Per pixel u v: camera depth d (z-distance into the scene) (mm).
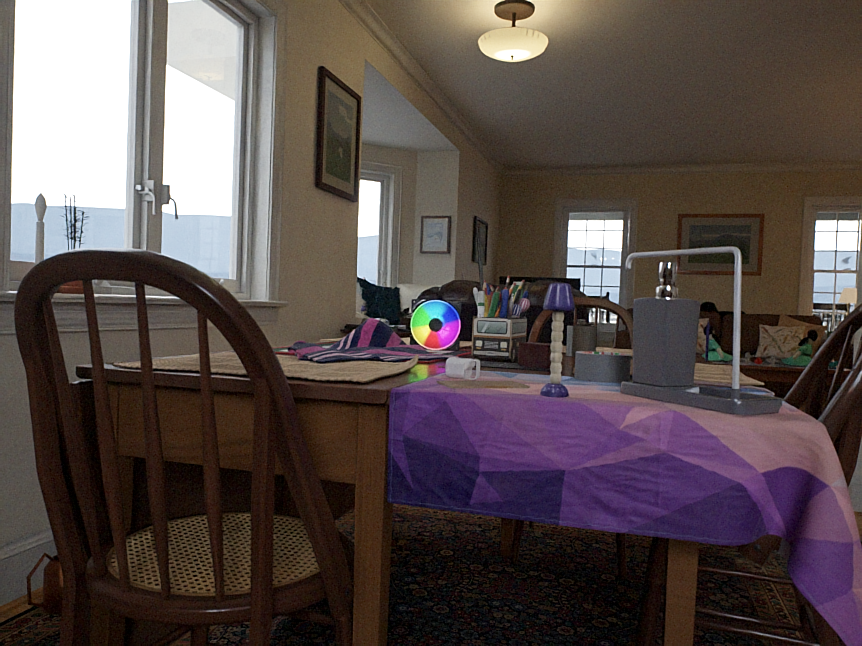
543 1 3728
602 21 3955
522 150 7247
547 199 8185
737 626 1316
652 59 4514
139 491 1298
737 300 859
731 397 860
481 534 2523
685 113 5692
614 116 5859
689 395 918
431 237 6382
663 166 7727
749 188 7537
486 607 1912
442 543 2411
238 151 2982
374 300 6032
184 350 2496
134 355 2242
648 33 4099
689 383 1008
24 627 1695
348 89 3740
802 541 806
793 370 5685
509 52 3792
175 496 1404
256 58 3018
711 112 5636
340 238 3798
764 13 3769
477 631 1768
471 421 942
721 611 1628
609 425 887
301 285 3369
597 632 1788
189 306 2484
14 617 1746
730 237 7585
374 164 6205
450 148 6232
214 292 783
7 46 1727
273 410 836
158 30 2395
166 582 892
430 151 6385
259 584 867
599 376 1191
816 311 7441
